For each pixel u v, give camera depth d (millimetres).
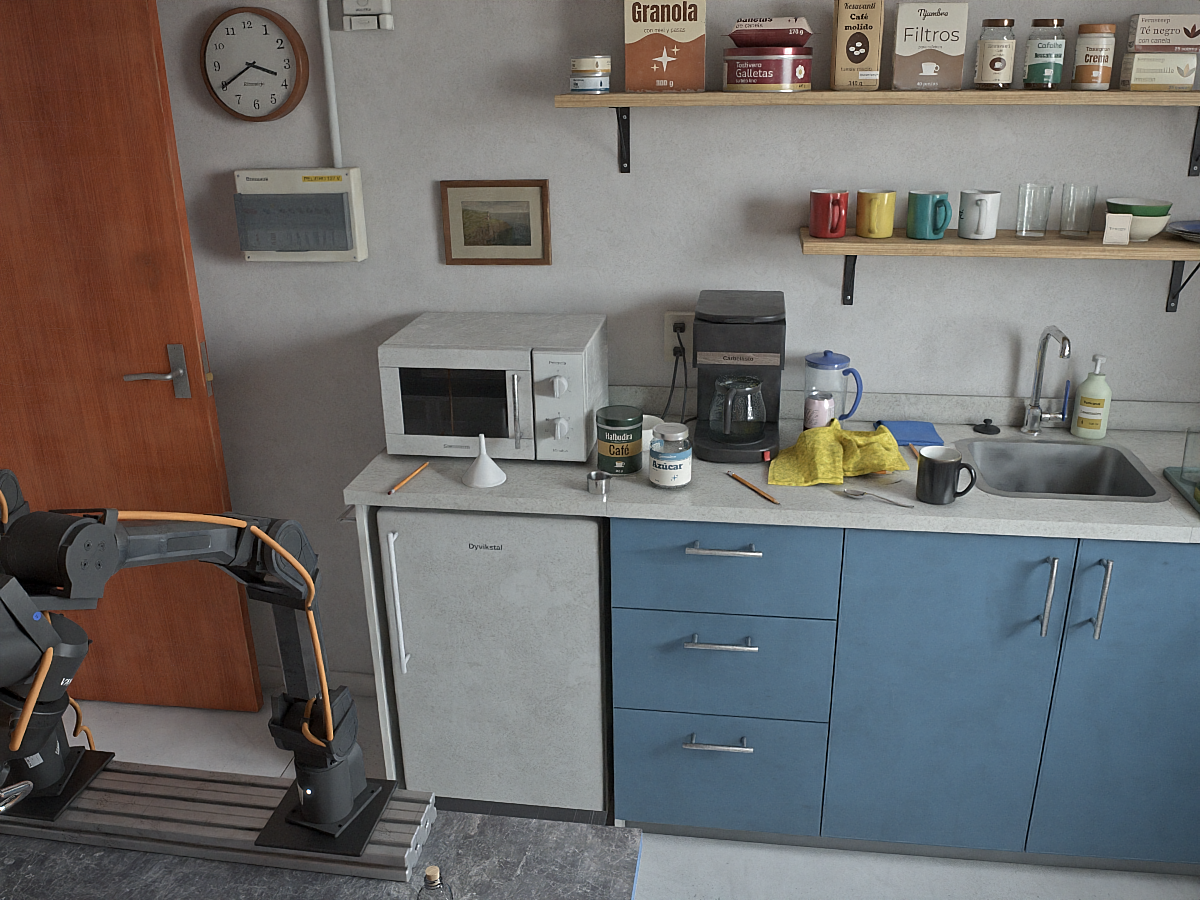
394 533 2156
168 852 1267
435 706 2307
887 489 2051
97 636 2854
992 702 2070
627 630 2140
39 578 805
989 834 2185
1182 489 1988
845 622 2056
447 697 2293
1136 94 1920
